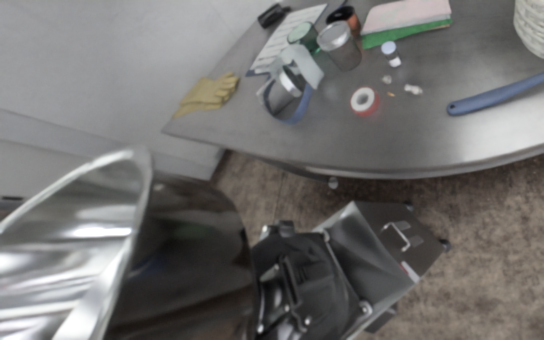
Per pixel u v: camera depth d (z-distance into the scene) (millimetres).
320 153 178
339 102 257
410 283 174
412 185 748
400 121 253
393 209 489
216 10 516
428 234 502
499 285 357
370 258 201
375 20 411
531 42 363
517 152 234
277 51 313
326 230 215
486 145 238
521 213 674
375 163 194
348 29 296
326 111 237
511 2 549
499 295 314
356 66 327
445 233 566
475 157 223
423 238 439
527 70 353
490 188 783
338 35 276
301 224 350
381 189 689
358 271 159
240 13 786
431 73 335
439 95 299
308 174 468
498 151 232
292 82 223
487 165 700
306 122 209
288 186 476
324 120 223
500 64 362
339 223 251
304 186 528
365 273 162
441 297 284
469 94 306
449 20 439
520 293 320
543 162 902
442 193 739
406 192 710
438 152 224
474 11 503
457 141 240
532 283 359
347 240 220
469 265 439
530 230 597
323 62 321
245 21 850
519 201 727
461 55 376
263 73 250
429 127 252
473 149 232
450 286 337
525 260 464
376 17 421
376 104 262
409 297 256
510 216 662
